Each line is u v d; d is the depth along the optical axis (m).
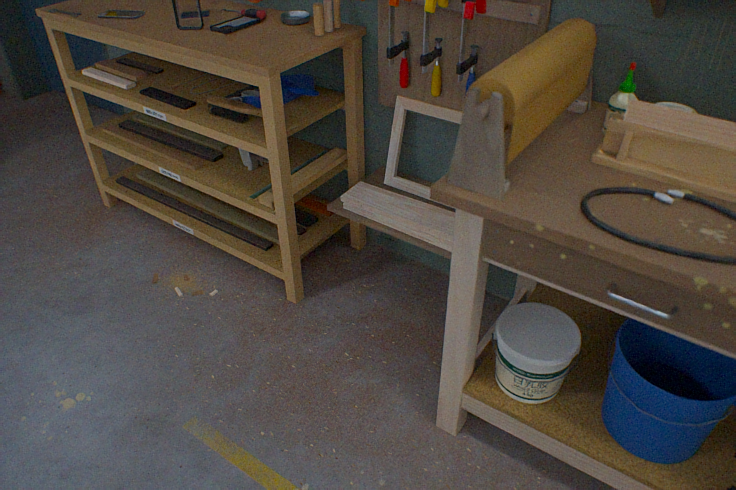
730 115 1.342
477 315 1.371
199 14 1.803
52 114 3.415
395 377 1.787
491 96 1.008
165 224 2.470
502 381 1.461
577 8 1.424
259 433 1.630
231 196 1.958
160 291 2.122
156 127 2.363
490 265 2.019
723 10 1.245
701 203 1.085
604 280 1.075
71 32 2.032
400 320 1.987
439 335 1.928
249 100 1.894
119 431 1.638
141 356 1.867
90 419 1.671
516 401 1.454
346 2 1.817
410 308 2.034
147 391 1.753
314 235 2.152
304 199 2.319
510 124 1.055
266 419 1.668
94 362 1.848
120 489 1.494
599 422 1.399
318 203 2.294
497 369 1.474
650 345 1.410
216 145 2.199
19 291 2.130
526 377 1.384
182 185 2.455
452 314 1.365
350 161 2.085
